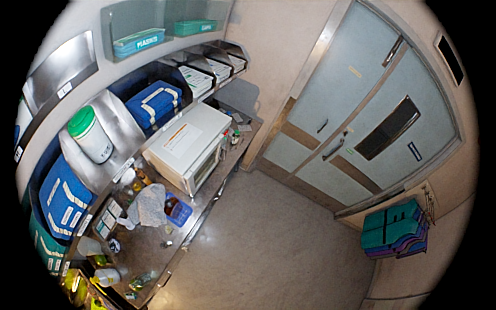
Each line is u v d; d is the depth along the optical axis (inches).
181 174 20.05
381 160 39.14
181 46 22.85
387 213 40.99
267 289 45.06
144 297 13.18
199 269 44.96
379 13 11.41
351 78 29.33
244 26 28.74
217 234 55.96
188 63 25.85
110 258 15.10
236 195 68.30
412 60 13.96
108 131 15.90
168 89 20.13
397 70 19.23
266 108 45.48
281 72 34.82
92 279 6.34
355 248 63.46
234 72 32.04
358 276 51.23
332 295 43.81
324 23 20.43
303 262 55.49
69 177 7.52
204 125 25.83
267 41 29.91
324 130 45.12
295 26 24.12
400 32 11.04
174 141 22.44
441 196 20.14
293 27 24.52
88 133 9.40
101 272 9.58
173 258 22.48
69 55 4.25
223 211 62.46
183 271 42.40
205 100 45.10
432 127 18.56
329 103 37.96
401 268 31.82
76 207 7.67
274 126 48.45
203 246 51.37
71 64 5.32
